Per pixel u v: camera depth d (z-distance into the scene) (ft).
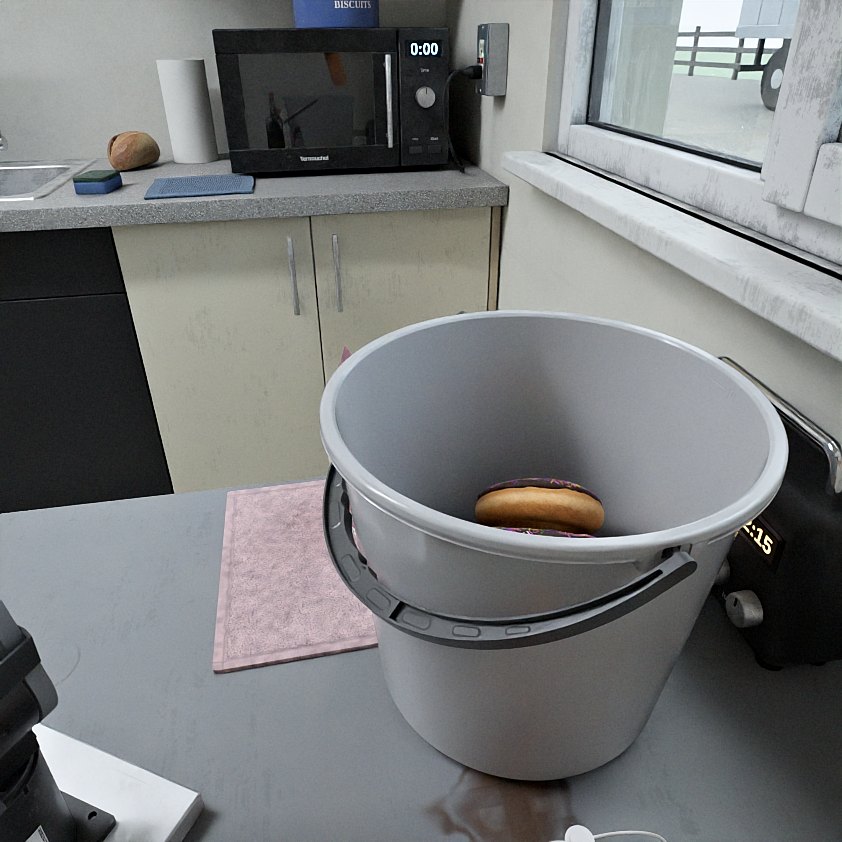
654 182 2.941
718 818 1.432
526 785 1.497
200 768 1.540
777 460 1.177
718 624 1.901
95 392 4.895
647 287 2.918
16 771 1.175
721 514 1.053
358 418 1.546
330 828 1.421
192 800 1.417
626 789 1.488
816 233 2.057
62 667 1.792
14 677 1.107
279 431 5.338
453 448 1.875
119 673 1.773
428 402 1.770
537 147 4.027
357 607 1.952
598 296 3.409
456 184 4.660
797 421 1.673
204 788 1.499
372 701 1.691
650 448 1.713
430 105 4.807
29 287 4.456
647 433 1.710
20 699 1.131
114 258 4.468
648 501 1.753
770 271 1.947
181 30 5.522
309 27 4.883
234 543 2.204
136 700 1.700
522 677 1.243
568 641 1.167
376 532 1.240
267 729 1.626
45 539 2.252
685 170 2.702
